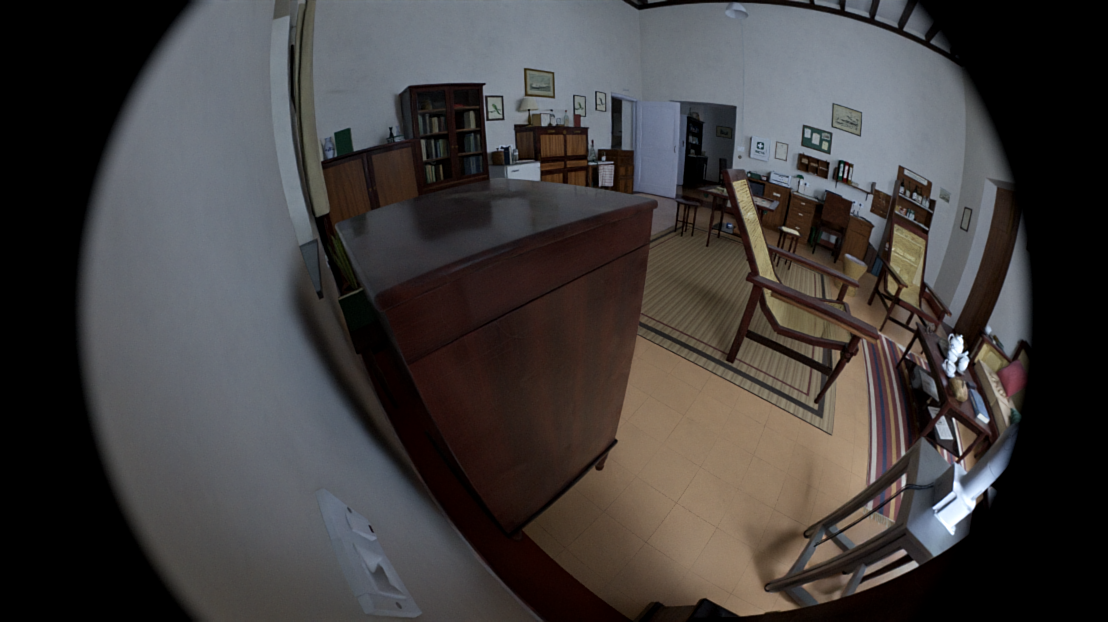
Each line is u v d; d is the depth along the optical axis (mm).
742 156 4040
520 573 702
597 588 646
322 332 567
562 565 728
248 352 143
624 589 632
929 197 1470
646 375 1489
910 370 952
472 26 2254
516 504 605
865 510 548
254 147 251
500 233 336
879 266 2455
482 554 756
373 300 225
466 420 371
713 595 543
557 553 767
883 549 168
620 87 4332
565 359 488
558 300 413
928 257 1834
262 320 198
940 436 467
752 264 1240
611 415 788
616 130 8037
